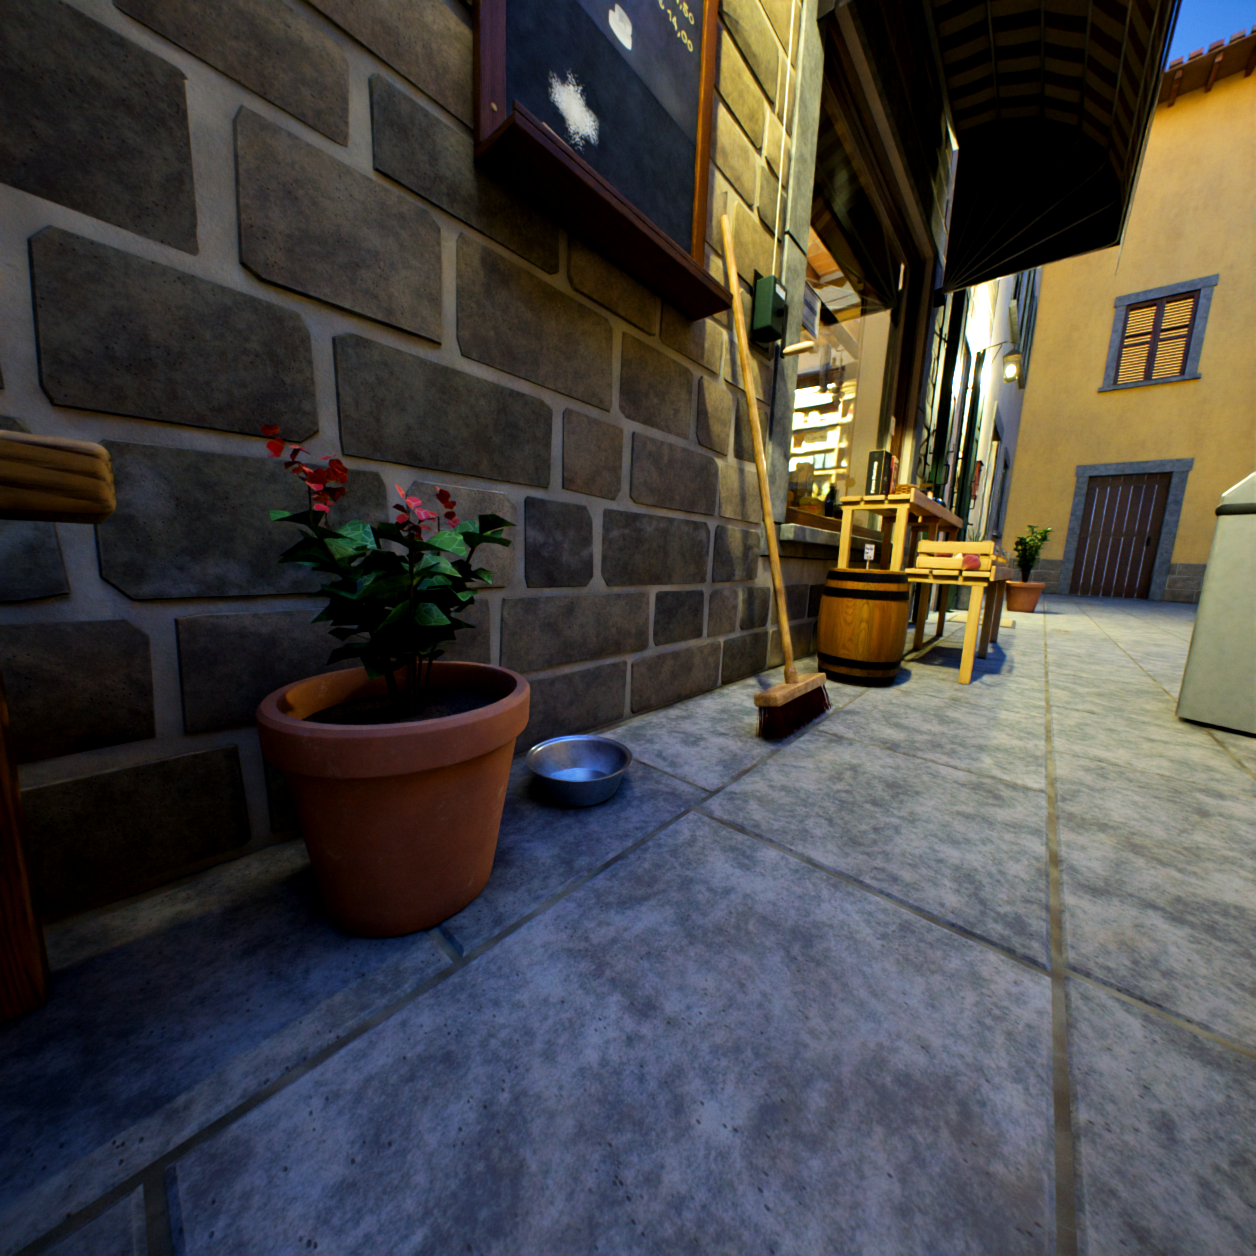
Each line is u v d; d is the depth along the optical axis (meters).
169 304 0.503
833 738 1.125
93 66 0.448
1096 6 1.889
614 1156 0.326
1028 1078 0.388
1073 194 2.536
